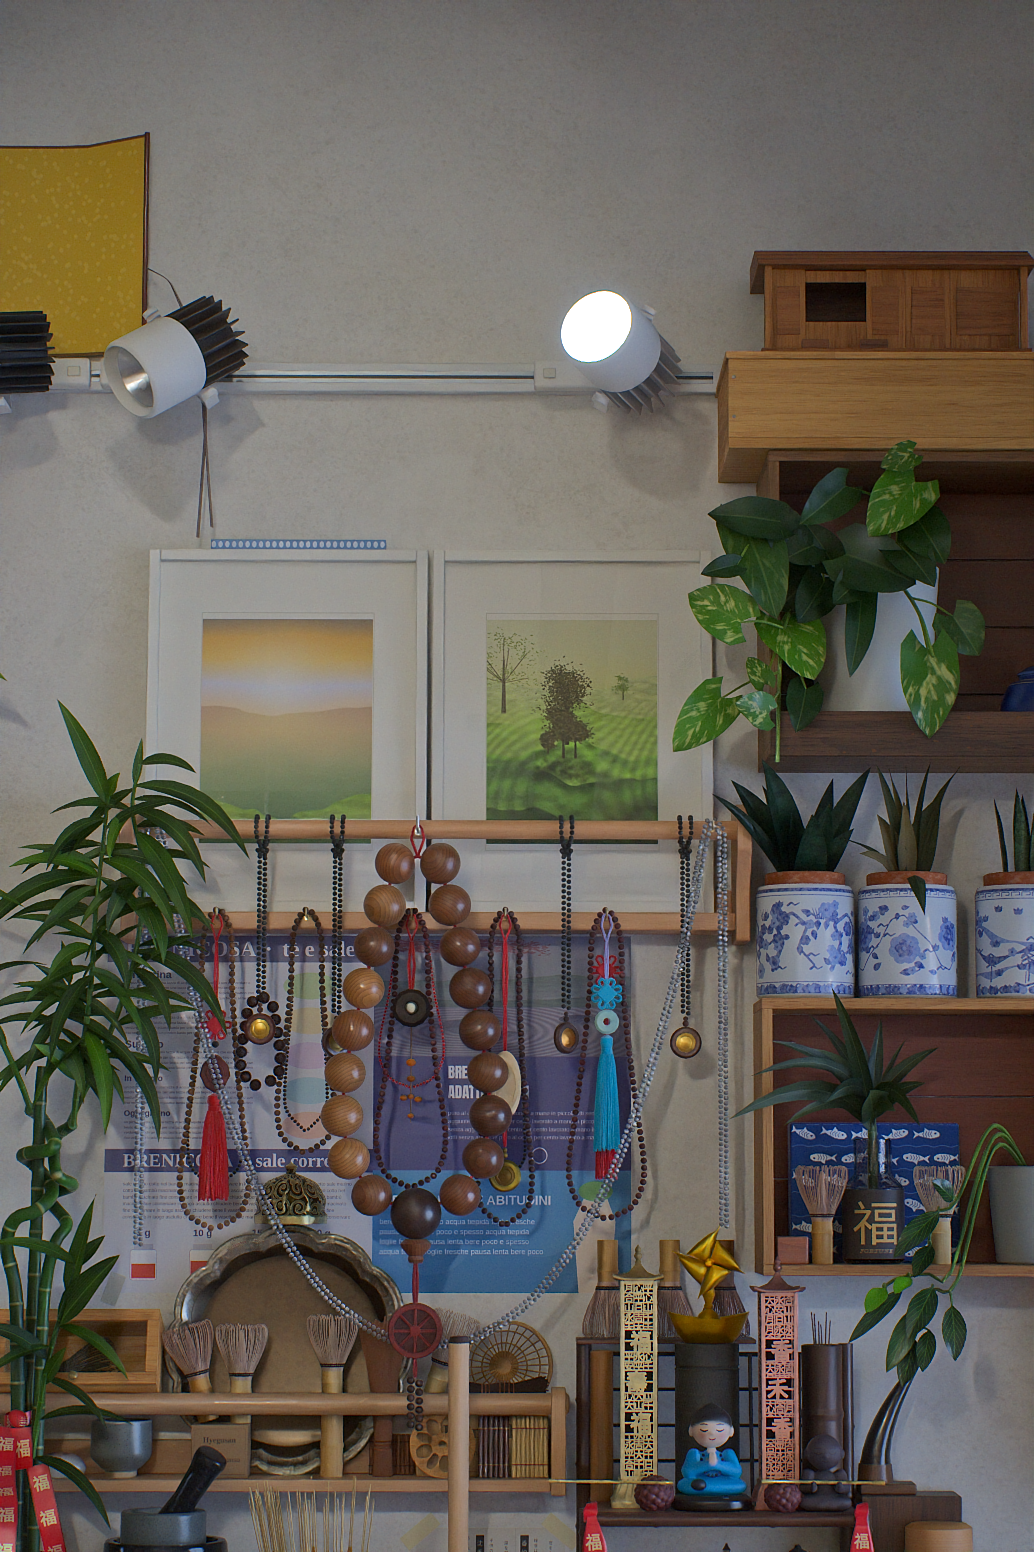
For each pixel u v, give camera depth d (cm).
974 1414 398.9
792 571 390.3
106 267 412.1
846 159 415.6
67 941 404.3
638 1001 404.0
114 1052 388.1
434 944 404.5
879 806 406.8
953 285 398.1
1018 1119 402.0
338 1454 392.5
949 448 391.4
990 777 407.3
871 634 385.9
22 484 410.4
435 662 405.3
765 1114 389.2
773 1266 384.1
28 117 415.4
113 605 408.9
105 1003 403.6
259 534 409.9
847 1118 401.9
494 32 417.0
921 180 415.3
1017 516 410.0
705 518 410.5
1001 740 387.5
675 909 400.6
